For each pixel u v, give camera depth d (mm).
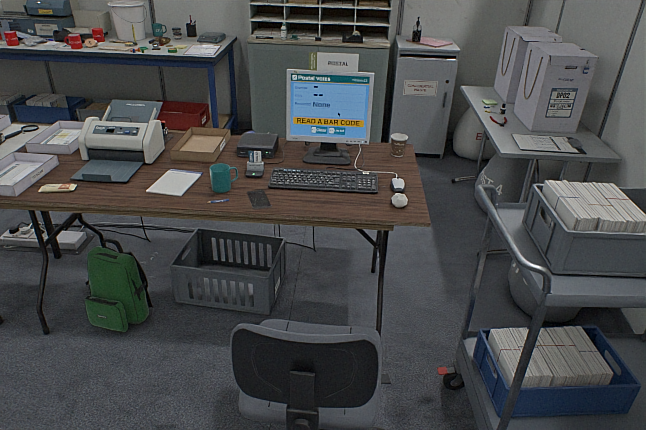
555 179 3374
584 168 2970
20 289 2620
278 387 1336
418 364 2251
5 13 4072
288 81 2152
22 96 4295
